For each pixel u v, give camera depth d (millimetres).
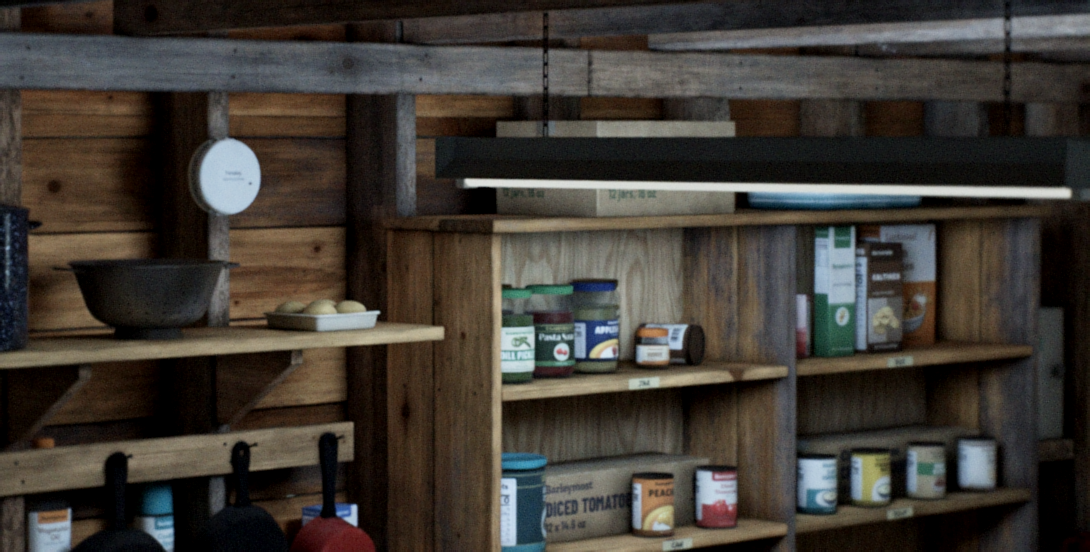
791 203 5061
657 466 4871
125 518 4281
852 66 5374
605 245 4992
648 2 3328
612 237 5003
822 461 5032
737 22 4039
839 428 5437
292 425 4725
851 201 5058
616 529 4806
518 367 4539
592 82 4907
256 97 4652
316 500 4765
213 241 4420
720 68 5126
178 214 4482
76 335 4227
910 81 5492
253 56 4405
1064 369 5923
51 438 4297
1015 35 4388
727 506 4859
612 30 4251
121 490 4273
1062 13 3580
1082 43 5014
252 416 4667
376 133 4715
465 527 4511
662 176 3832
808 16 3928
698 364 4941
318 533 4511
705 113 5208
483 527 4475
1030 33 4362
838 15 3882
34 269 4372
